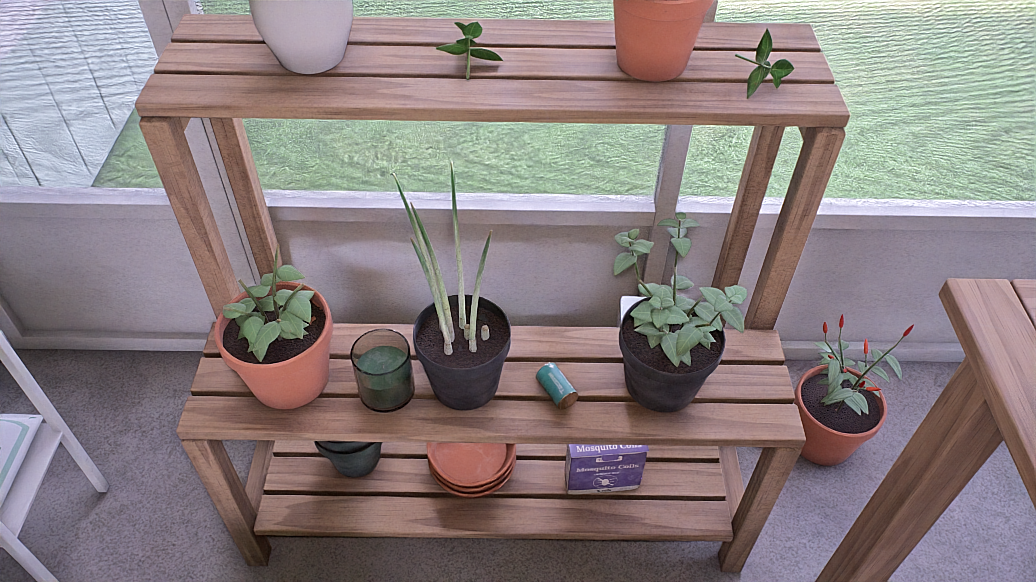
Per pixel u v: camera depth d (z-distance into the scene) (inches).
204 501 59.31
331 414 44.86
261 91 39.49
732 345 48.46
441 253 60.81
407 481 54.90
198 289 63.95
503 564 56.41
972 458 38.32
